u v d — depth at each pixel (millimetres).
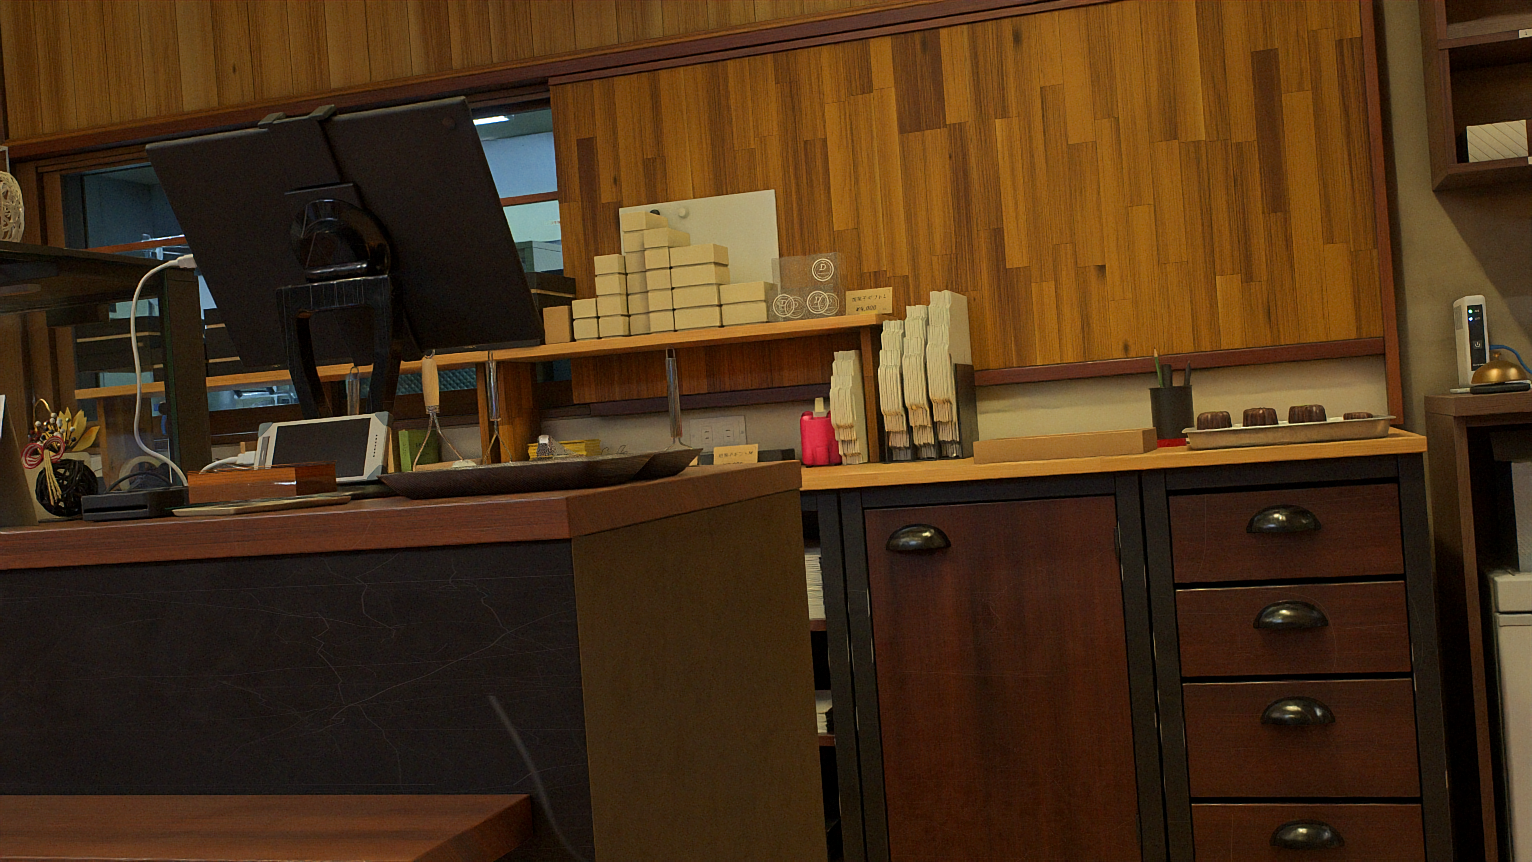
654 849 1088
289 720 1060
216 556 1067
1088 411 2975
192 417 1626
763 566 1368
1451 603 2596
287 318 1323
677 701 1150
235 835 955
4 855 949
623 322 3022
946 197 3013
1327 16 2800
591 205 3234
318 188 1311
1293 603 2280
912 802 2460
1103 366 2929
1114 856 2369
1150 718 2344
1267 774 2300
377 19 3395
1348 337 2804
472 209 1296
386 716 1038
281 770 1063
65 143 3610
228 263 1381
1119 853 2367
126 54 3591
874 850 2476
